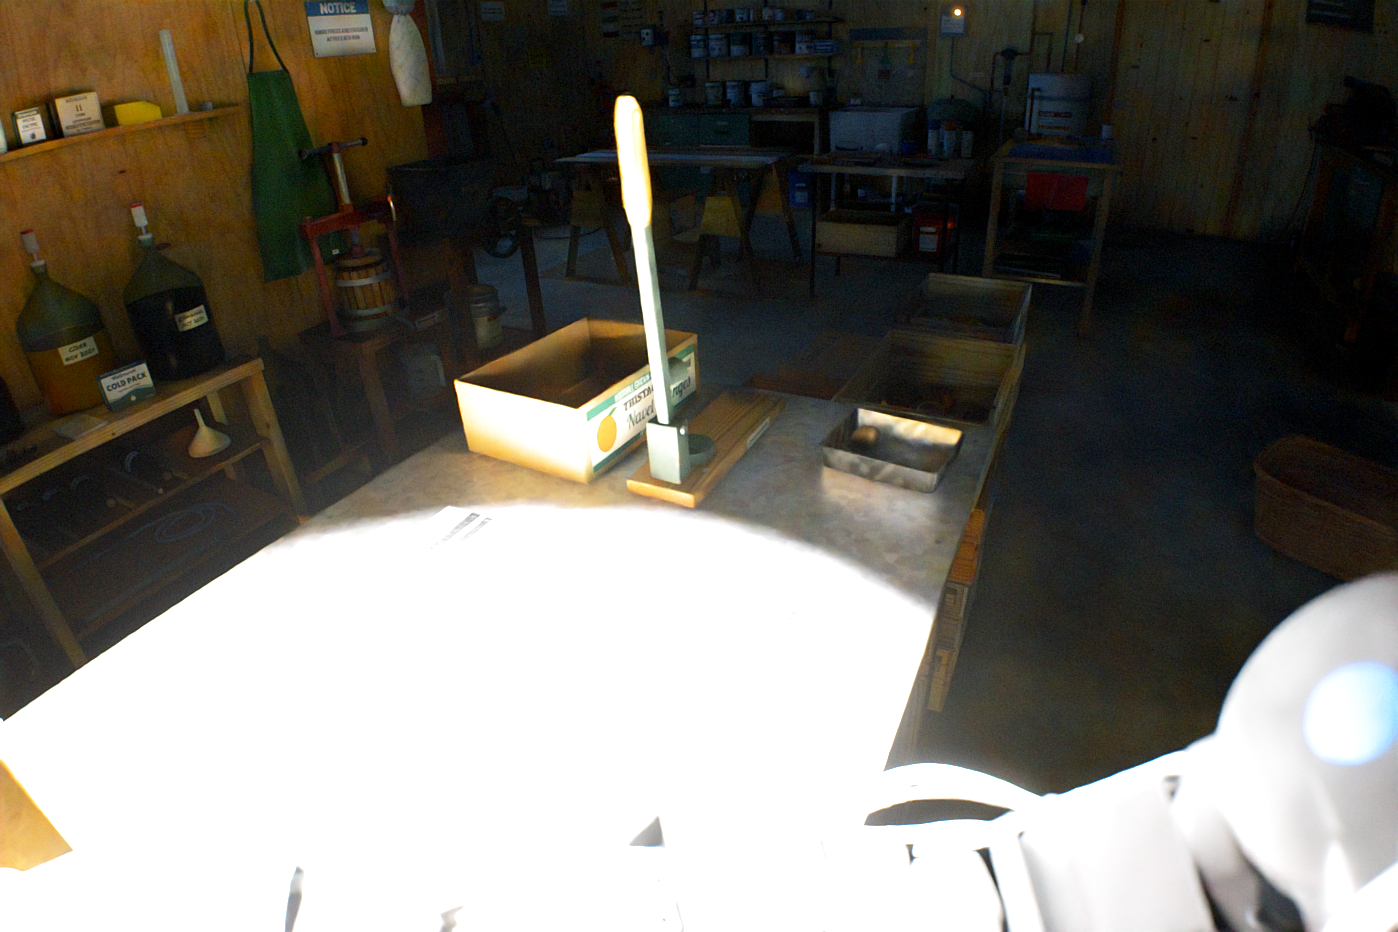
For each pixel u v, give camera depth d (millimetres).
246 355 2244
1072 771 1512
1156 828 236
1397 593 197
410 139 3099
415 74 2965
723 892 256
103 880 487
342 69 2729
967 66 5734
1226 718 232
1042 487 2489
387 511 934
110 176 2073
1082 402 3043
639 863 255
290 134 2551
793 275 4850
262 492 2505
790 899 266
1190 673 1721
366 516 925
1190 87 5162
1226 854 210
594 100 7315
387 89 2937
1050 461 2637
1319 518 1941
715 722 618
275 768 584
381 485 992
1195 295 4248
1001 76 5653
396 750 601
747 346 3760
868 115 5723
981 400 1742
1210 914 221
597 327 1235
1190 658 1764
